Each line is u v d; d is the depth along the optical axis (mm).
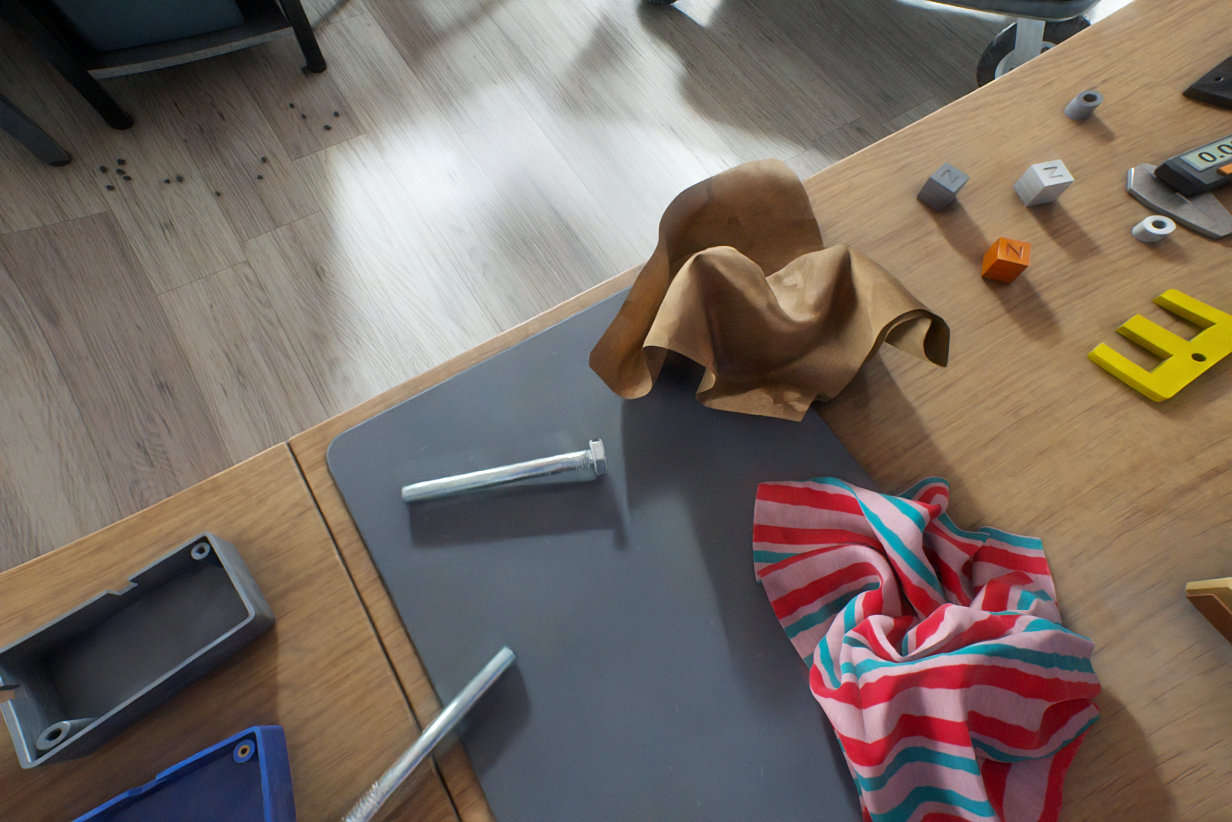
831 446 417
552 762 339
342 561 381
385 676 355
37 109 1684
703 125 1776
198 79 1765
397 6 1921
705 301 395
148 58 1617
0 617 365
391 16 1904
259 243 1562
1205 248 492
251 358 1436
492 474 387
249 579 366
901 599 367
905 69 1887
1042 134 538
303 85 1779
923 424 429
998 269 470
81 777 338
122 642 357
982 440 426
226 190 1623
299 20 1683
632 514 394
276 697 350
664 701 352
